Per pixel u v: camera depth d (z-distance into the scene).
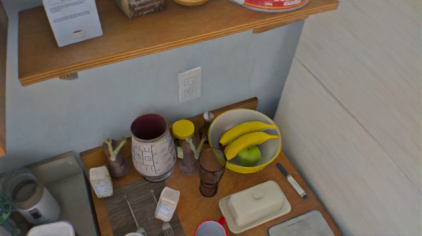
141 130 0.852
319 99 0.777
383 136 0.618
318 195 0.912
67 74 0.444
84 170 0.941
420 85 0.503
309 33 0.739
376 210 0.695
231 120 0.976
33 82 0.429
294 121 0.913
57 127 0.771
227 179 0.907
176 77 0.819
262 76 0.976
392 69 0.551
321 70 0.738
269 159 0.905
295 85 0.855
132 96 0.802
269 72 0.976
